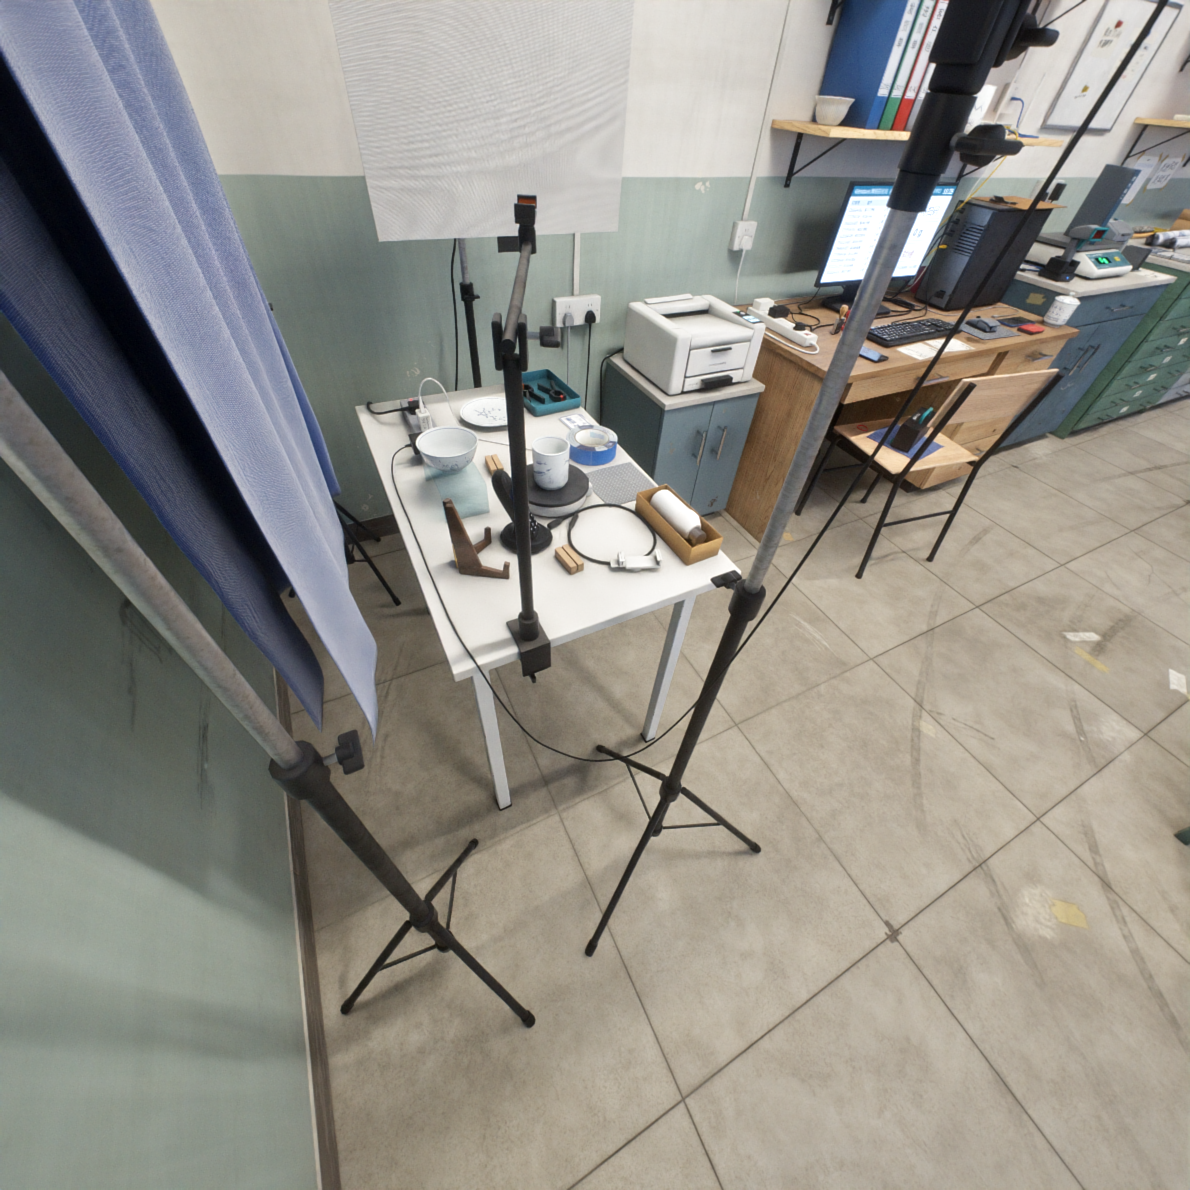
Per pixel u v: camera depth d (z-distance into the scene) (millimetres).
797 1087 998
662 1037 1038
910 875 1283
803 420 1771
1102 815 1424
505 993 973
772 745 1510
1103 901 1269
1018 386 1607
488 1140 924
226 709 1056
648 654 1718
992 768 1503
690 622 1830
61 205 480
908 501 2463
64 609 655
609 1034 1036
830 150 1670
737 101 1589
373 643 813
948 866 1303
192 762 850
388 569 1920
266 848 1031
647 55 1409
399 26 766
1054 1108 1001
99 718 654
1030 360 2089
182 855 737
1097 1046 1071
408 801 1332
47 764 547
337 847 1245
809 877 1265
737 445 1980
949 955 1168
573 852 1271
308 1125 844
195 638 307
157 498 419
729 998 1088
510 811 1330
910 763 1498
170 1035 598
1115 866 1330
